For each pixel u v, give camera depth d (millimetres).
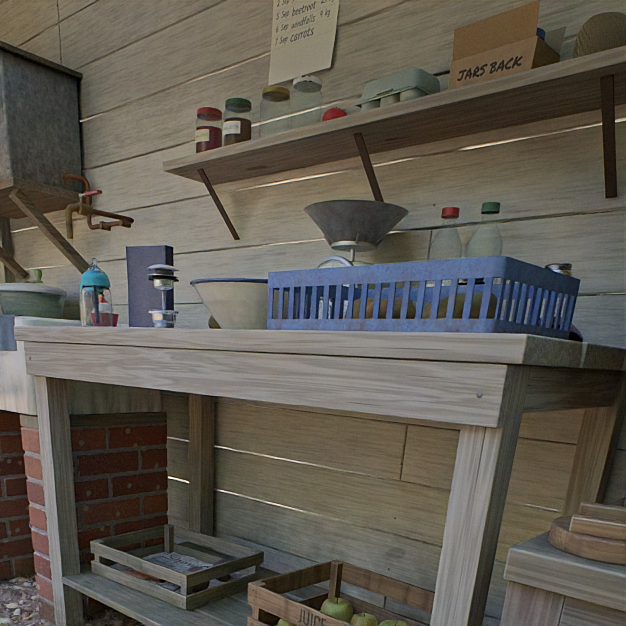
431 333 834
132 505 1997
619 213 1172
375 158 1467
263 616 1418
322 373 973
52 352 1483
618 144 1147
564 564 769
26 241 2546
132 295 1460
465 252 1379
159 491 2066
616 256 1192
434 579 1632
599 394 1107
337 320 957
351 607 1496
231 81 1687
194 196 1876
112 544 1826
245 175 1695
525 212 1279
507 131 1267
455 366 827
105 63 1992
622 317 1210
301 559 1936
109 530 1960
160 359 1225
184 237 1942
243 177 1715
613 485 1291
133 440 1930
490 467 848
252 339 1047
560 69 1031
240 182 1748
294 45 1532
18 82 1956
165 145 1905
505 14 1092
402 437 1595
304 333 972
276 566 2018
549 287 875
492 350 785
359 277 913
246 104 1560
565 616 800
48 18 2127
